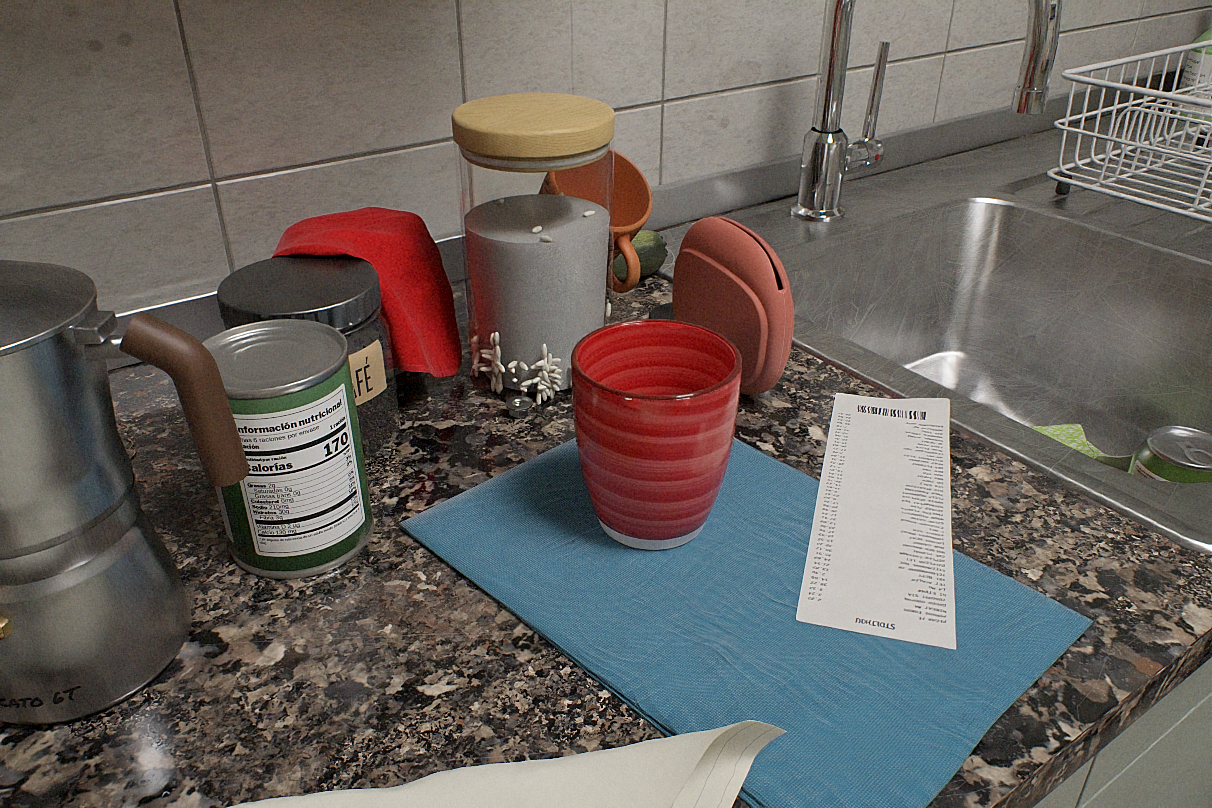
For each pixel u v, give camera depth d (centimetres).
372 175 75.3
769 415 62.9
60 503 37.4
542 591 47.6
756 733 37.9
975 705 41.4
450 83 75.8
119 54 61.9
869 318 98.1
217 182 68.9
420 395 65.2
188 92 65.2
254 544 48.1
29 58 59.2
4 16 57.6
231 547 49.8
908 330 102.7
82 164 63.3
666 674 42.9
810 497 54.7
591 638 44.8
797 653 44.2
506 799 36.0
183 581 48.9
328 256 57.9
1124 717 43.3
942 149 113.1
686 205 93.4
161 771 38.9
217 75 65.8
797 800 37.3
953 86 112.2
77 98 61.6
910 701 41.6
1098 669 43.7
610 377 51.9
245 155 69.0
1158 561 50.2
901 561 49.7
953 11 106.9
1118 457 79.2
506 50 77.5
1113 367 94.1
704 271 62.9
